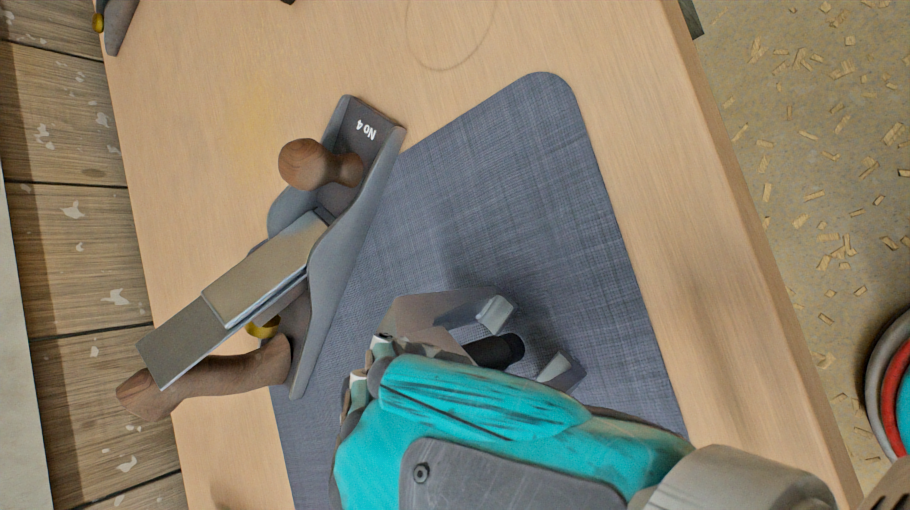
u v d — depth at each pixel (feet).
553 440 0.263
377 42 1.138
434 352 0.443
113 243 2.149
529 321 0.924
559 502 0.239
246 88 1.496
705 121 0.732
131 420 2.004
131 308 2.126
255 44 1.451
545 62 0.880
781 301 0.762
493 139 0.949
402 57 1.092
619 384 0.824
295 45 1.332
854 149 2.769
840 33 2.777
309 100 1.308
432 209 1.056
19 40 2.113
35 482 1.688
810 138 2.886
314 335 1.270
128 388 1.078
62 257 1.994
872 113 2.713
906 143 2.629
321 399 1.344
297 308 1.345
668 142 0.760
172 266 1.900
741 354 0.716
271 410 1.519
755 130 3.057
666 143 0.762
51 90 2.146
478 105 0.966
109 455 1.916
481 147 0.968
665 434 0.259
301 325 1.338
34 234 1.947
